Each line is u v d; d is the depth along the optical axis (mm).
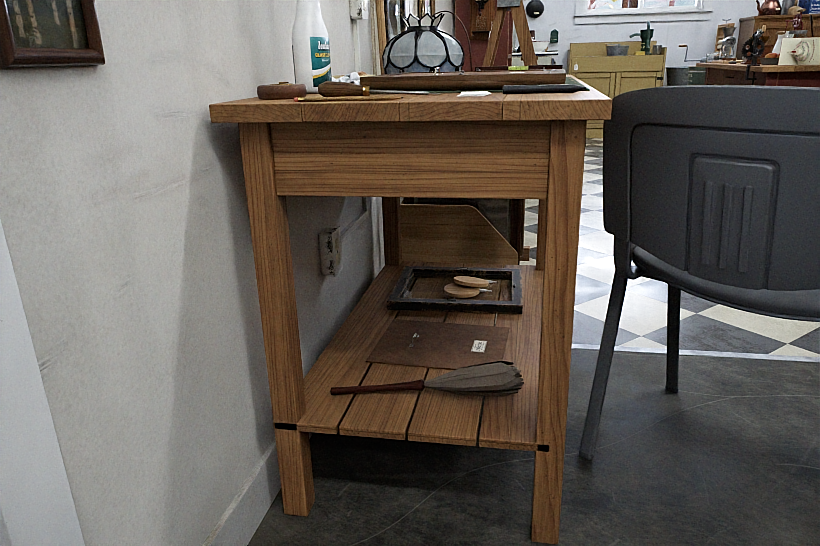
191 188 955
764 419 1526
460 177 963
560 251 964
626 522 1205
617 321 1326
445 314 1643
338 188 1005
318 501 1284
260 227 1043
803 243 921
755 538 1157
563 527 1196
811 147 859
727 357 1838
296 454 1192
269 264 1063
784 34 4584
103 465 778
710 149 954
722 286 1121
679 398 1628
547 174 938
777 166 901
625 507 1244
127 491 828
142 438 856
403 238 2240
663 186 1046
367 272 2027
